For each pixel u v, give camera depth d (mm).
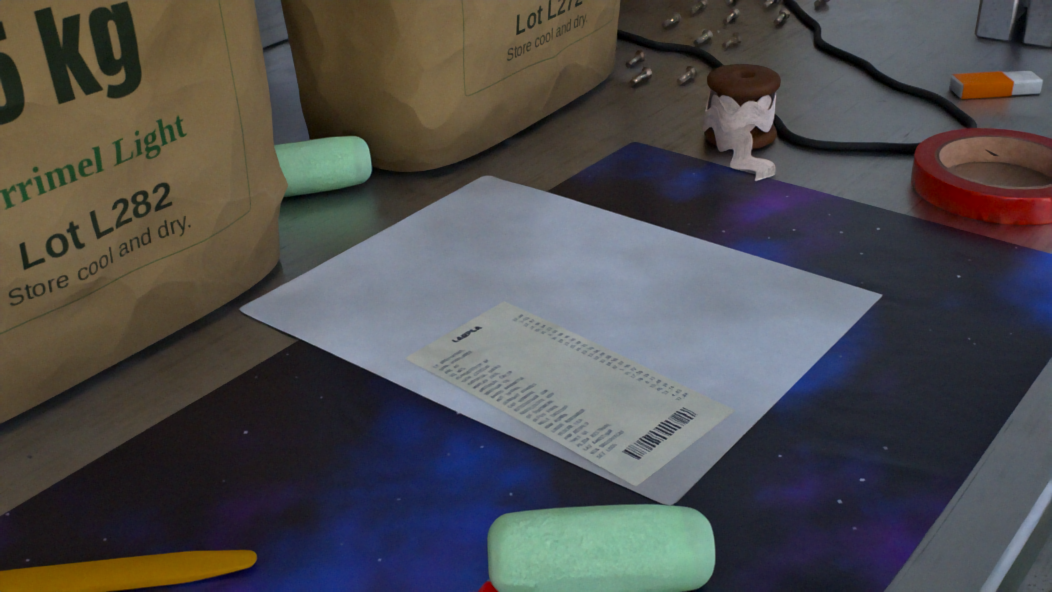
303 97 817
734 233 711
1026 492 502
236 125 617
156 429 562
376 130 785
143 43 555
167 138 581
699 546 441
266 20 1033
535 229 724
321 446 546
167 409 577
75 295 566
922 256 679
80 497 521
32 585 469
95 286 575
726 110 808
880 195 750
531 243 708
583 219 733
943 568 466
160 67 568
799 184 768
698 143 831
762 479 514
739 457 528
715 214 734
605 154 820
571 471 524
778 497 504
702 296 648
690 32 1040
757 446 534
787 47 997
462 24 758
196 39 582
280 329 635
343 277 683
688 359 596
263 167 651
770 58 975
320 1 764
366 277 681
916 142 819
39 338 563
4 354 552
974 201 712
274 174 664
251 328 639
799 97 899
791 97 899
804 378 579
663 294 652
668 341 611
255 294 671
